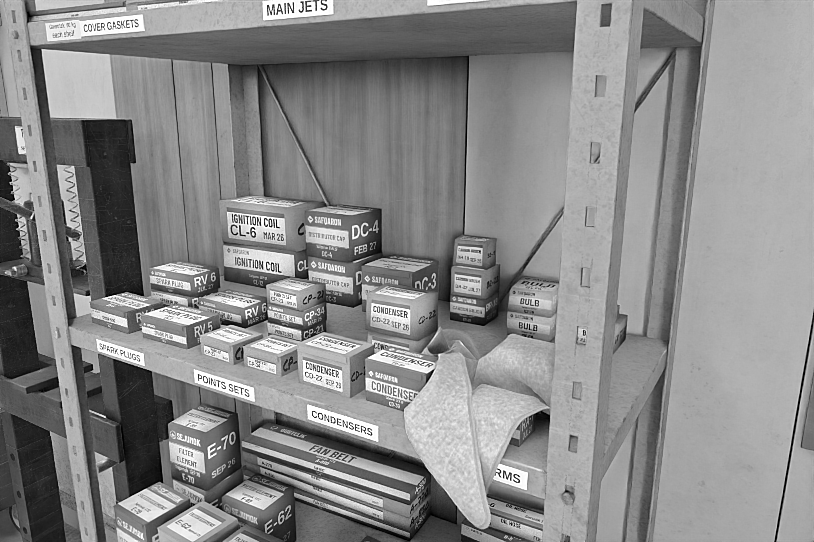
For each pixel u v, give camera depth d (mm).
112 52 951
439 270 1107
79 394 1024
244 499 1072
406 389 684
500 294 1055
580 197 505
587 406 539
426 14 551
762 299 852
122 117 1470
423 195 1093
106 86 1476
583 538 568
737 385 891
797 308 832
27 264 1281
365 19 584
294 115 1203
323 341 760
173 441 1109
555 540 583
